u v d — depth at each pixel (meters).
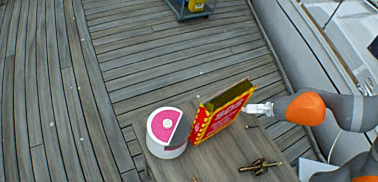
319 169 1.161
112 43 2.471
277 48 3.350
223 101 0.773
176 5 2.865
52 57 2.202
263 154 0.992
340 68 2.057
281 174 0.939
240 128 1.062
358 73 2.015
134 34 2.624
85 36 2.479
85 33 2.512
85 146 1.692
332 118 2.247
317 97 0.705
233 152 0.977
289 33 2.909
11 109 1.733
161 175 0.863
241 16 3.276
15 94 1.838
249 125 1.080
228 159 0.952
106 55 2.343
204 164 0.922
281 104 0.787
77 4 2.869
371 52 1.711
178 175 0.875
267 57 2.766
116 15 2.813
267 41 2.910
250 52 2.765
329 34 2.338
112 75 2.189
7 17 2.514
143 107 2.022
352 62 2.107
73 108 1.882
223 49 2.707
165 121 0.839
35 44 2.281
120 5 2.974
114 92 2.069
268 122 2.143
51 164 1.535
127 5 2.995
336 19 2.630
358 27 2.272
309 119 0.704
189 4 2.771
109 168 1.624
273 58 2.765
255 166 0.903
